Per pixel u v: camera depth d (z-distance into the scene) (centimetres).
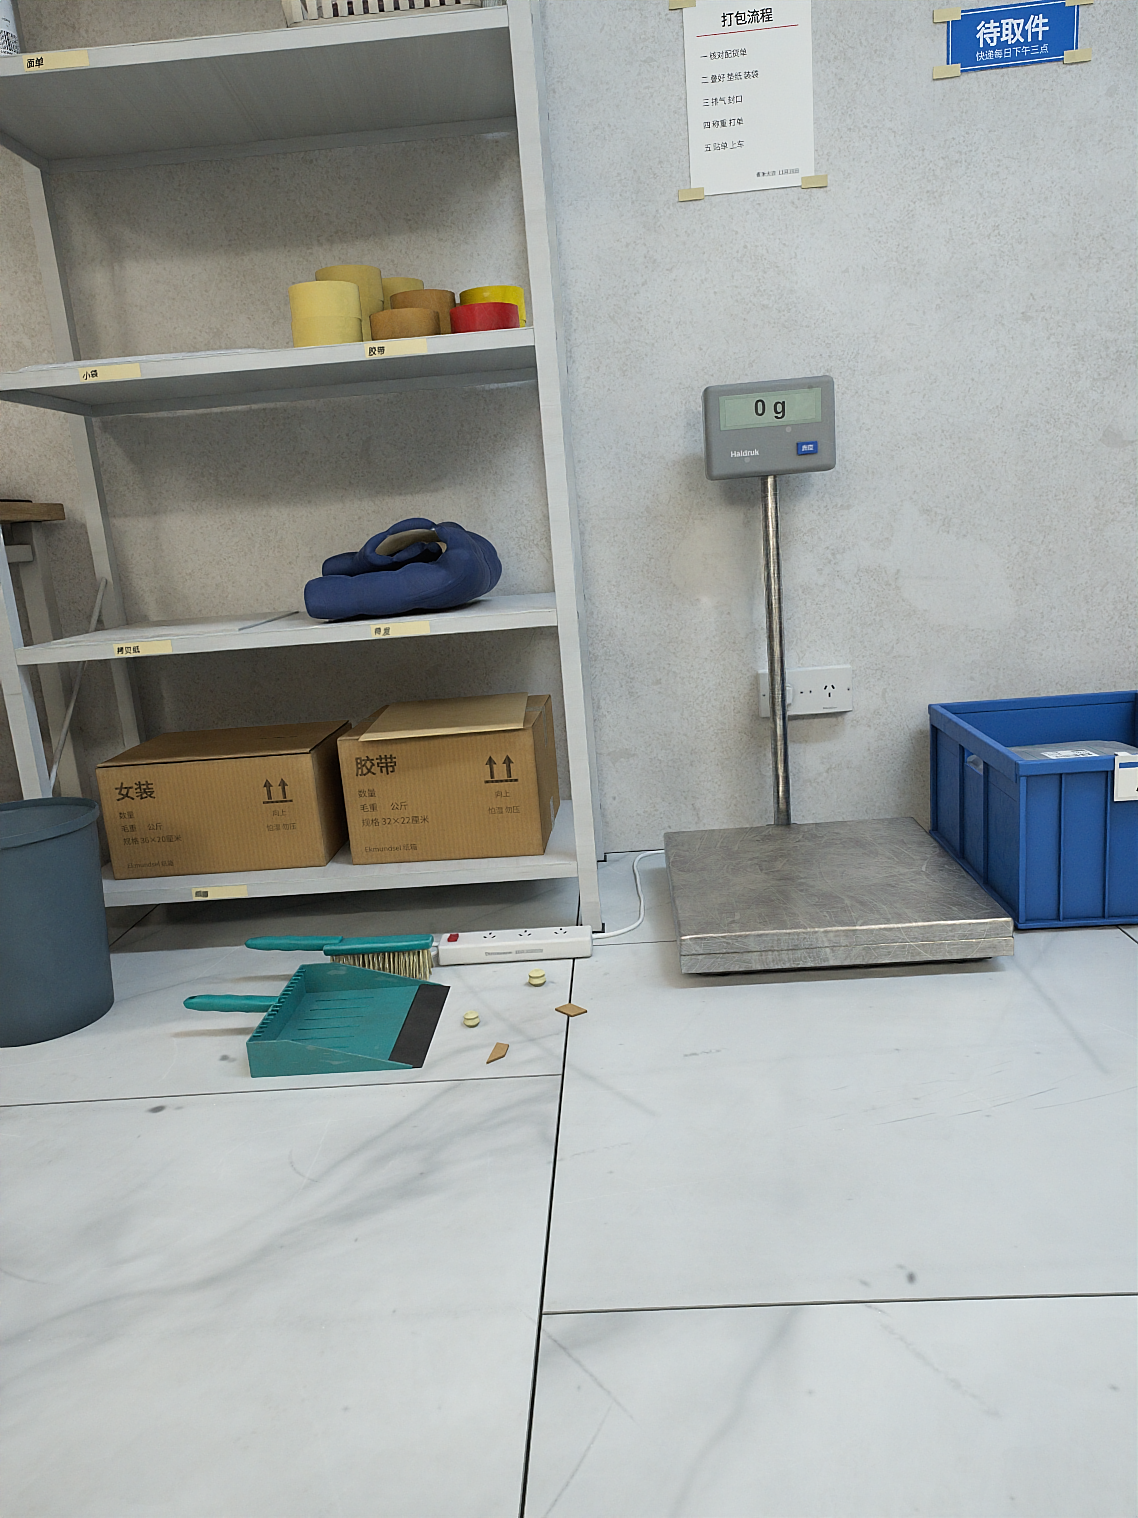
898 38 184.6
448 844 179.7
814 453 187.4
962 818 191.3
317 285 161.8
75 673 214.0
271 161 192.6
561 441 160.3
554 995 154.4
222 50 151.1
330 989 161.1
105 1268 103.8
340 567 178.7
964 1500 73.3
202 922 196.7
